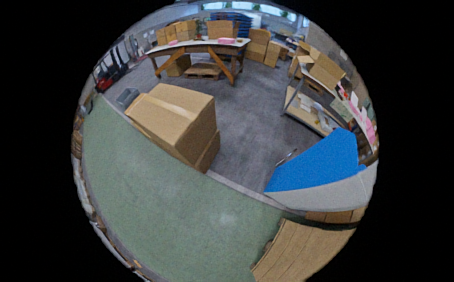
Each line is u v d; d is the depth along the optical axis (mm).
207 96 650
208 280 625
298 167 713
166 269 635
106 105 1920
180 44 1226
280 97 1833
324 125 1290
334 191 311
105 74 1801
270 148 1391
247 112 1624
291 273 262
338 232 216
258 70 2250
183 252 829
